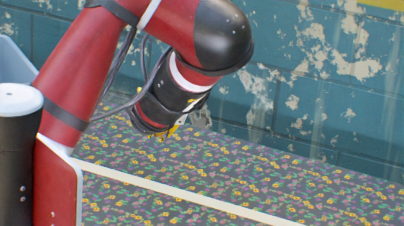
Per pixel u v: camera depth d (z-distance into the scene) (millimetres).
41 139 1191
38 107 1173
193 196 2194
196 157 2365
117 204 2136
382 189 2294
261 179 2291
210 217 2118
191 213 2127
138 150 2373
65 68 1427
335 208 2197
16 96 1177
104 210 2109
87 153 2338
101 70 1447
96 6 1428
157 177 2260
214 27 1439
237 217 2127
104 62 1446
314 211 2177
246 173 2312
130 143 2403
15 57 2211
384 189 2295
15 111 1151
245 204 2181
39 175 1195
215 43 1445
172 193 2198
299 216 2152
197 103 1667
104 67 1451
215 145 2430
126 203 2143
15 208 1207
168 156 2358
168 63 1601
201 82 1556
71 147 1465
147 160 2331
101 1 1424
